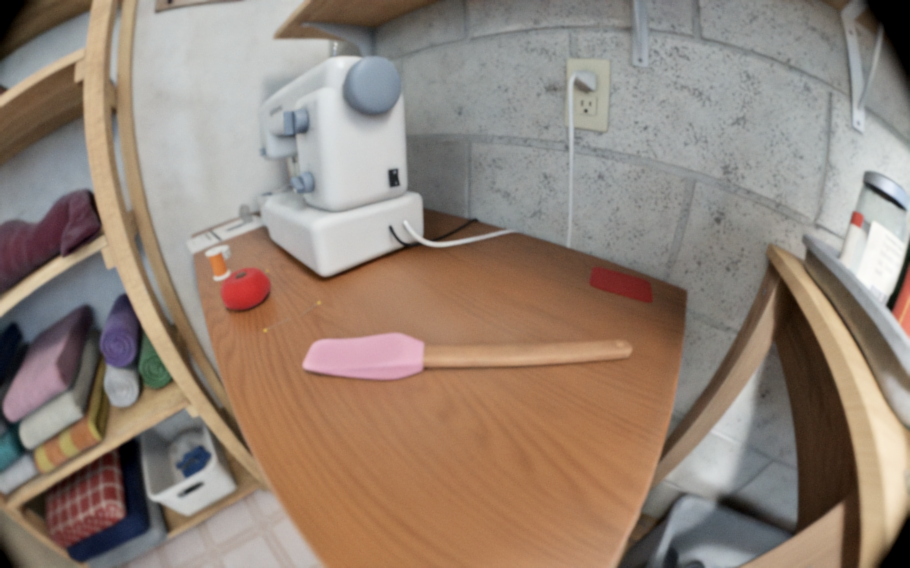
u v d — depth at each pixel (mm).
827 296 109
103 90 155
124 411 356
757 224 243
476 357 227
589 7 267
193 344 663
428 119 573
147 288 341
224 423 513
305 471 152
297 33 476
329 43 677
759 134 195
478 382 223
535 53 365
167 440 637
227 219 698
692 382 384
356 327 283
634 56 268
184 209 586
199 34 392
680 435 373
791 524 192
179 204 570
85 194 221
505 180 515
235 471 638
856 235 77
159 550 389
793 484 214
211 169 607
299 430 179
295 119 278
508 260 414
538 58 367
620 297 327
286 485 141
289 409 194
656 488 491
